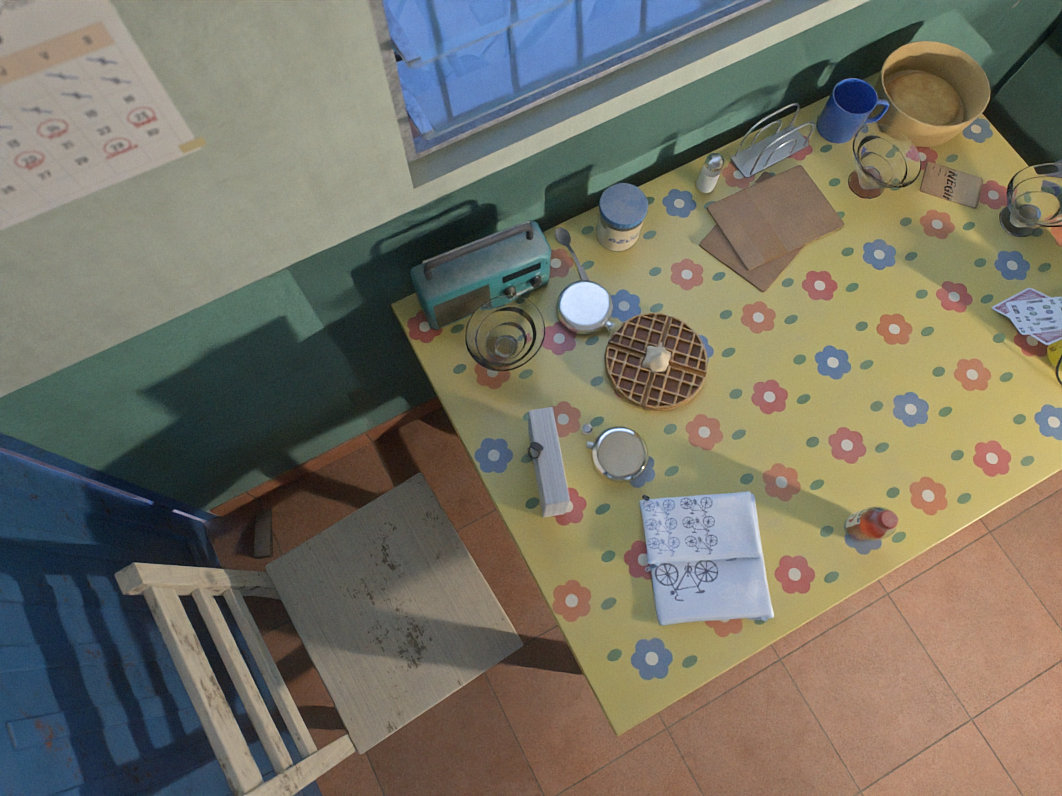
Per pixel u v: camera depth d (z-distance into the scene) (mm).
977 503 1217
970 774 1763
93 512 1394
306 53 805
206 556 1834
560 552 1191
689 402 1272
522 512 1212
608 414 1265
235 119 836
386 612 1443
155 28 696
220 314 1153
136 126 778
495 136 1147
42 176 775
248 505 1964
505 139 1145
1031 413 1266
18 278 884
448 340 1308
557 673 1833
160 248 958
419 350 1302
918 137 1408
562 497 1095
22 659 994
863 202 1398
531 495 1220
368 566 1471
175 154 835
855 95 1410
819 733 1791
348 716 1384
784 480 1229
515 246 1227
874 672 1835
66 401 1153
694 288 1341
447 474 1991
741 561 1179
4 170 747
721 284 1343
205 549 1853
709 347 1304
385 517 1502
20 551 1129
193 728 1352
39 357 1029
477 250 1224
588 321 1290
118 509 1494
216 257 1029
